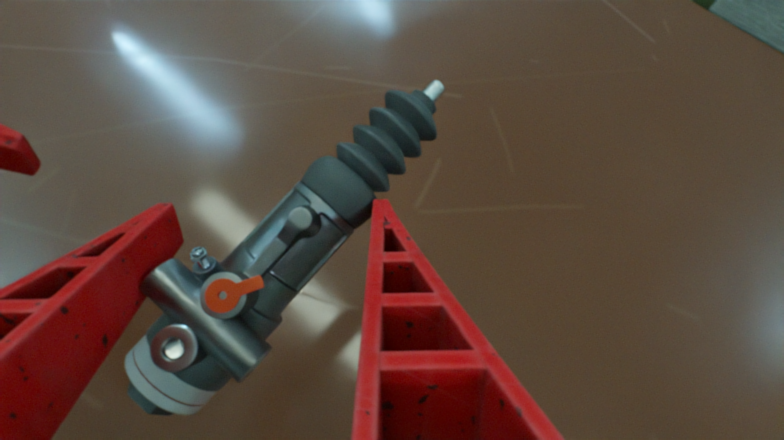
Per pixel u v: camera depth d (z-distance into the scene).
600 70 0.281
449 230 0.228
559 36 0.291
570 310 0.215
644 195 0.245
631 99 0.273
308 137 0.246
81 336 0.080
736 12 0.419
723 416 0.200
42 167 0.227
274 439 0.184
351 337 0.203
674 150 0.259
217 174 0.232
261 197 0.229
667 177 0.251
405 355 0.063
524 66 0.278
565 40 0.290
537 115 0.263
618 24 0.299
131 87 0.251
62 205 0.219
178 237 0.117
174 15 0.276
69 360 0.077
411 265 0.087
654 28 0.300
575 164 0.250
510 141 0.254
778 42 0.413
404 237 0.095
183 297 0.096
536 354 0.205
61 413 0.075
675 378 0.205
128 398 0.186
